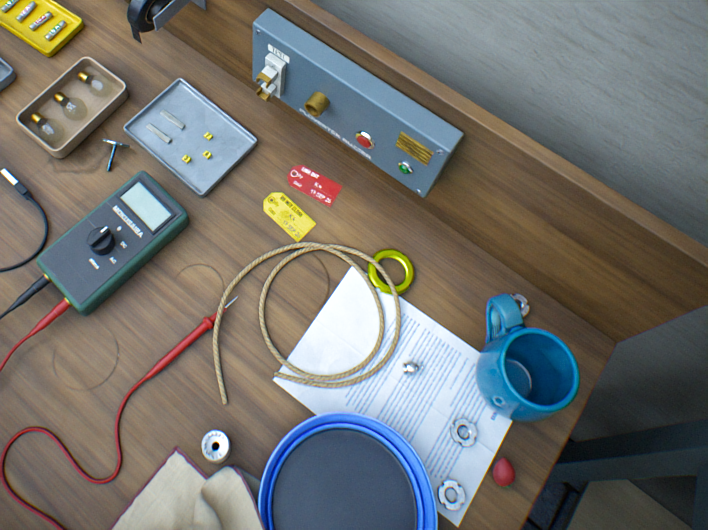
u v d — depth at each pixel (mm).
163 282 861
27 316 837
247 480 750
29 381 800
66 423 778
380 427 761
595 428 1370
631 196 817
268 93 848
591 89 739
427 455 765
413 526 729
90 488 746
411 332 833
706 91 646
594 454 1037
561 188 688
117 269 829
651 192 790
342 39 757
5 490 744
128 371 807
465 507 740
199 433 775
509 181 739
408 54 908
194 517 708
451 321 841
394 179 910
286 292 857
